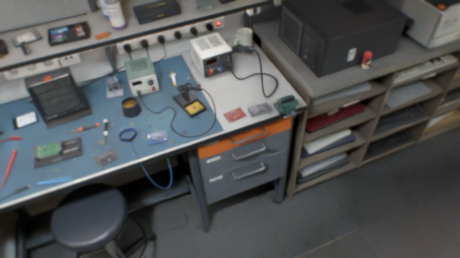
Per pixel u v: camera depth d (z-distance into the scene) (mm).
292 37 1629
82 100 1467
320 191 2248
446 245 1975
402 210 2132
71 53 1305
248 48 1487
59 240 1442
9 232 1965
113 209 1518
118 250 1805
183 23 1397
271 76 1631
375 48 1551
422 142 2476
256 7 1477
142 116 1496
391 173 2315
